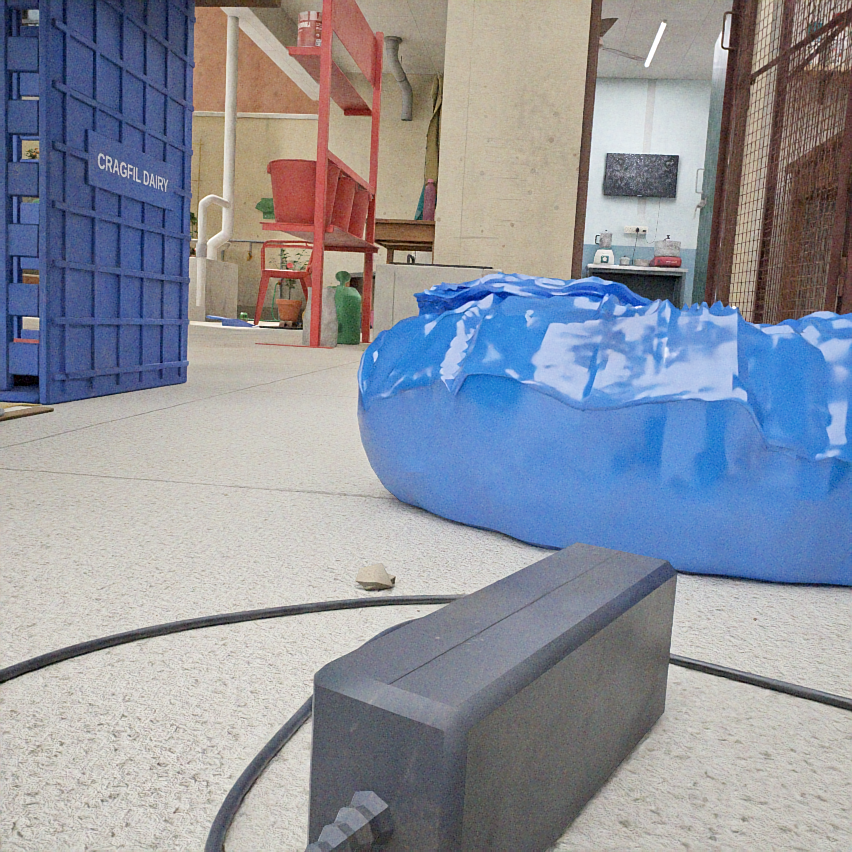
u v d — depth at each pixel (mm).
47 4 843
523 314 420
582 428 388
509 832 160
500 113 4785
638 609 213
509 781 158
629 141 8745
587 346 394
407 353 472
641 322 388
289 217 2828
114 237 1003
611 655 199
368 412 486
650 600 221
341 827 142
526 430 401
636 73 8503
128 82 1010
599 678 194
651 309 411
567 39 4694
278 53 7524
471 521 456
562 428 391
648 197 8784
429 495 466
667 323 381
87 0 910
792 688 268
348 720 151
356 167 9137
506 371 406
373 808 147
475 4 4735
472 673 156
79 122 912
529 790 166
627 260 8517
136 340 1077
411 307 2973
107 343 1005
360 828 143
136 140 1040
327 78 2689
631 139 8740
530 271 4864
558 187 4791
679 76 8522
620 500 388
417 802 144
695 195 8722
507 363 409
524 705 159
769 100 3359
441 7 7010
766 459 363
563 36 4695
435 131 5522
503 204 4841
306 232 3025
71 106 894
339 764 153
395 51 7843
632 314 411
